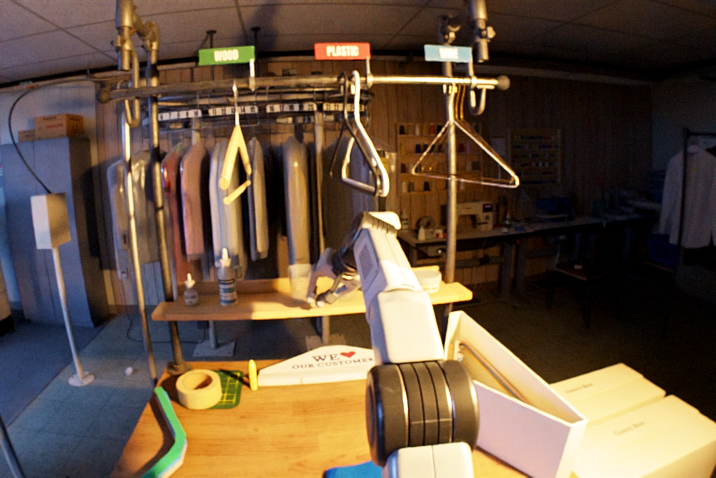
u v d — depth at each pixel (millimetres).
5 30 1902
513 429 547
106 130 3266
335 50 731
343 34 2763
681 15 1714
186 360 2593
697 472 513
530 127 3429
